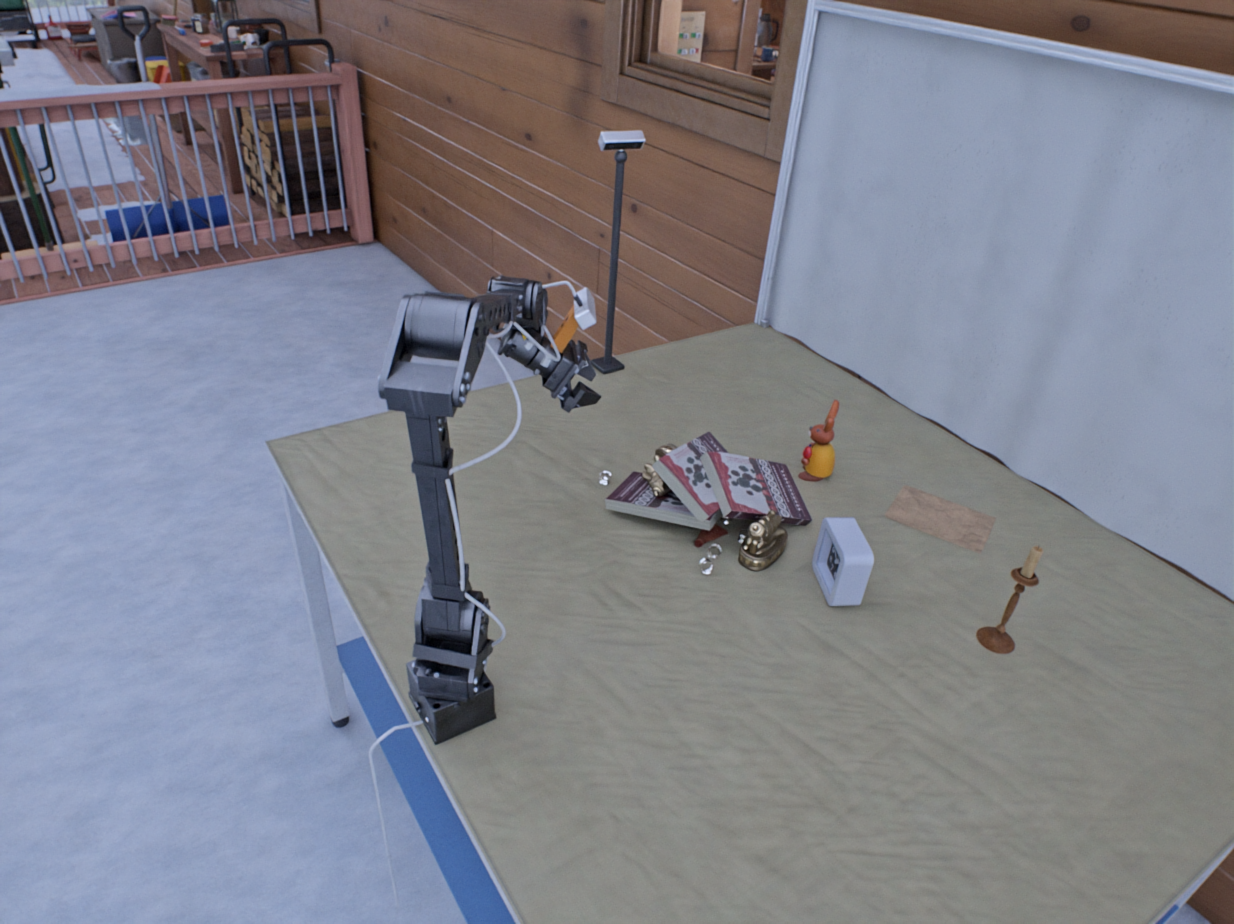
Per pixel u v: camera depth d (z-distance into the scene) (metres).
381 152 4.505
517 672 1.206
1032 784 1.094
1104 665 1.277
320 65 4.904
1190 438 1.409
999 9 1.627
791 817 1.038
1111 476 1.538
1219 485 1.393
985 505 1.609
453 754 1.087
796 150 1.985
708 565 1.422
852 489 1.629
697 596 1.357
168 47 6.023
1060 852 1.015
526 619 1.294
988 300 1.666
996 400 1.716
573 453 1.679
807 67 1.870
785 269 2.121
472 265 3.968
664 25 2.609
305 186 4.841
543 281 3.451
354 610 1.289
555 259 3.320
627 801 1.044
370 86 4.368
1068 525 1.570
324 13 4.613
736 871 0.976
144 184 5.581
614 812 1.031
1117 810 1.067
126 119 6.998
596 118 2.825
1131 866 1.003
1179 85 1.278
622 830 1.011
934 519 1.561
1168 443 1.439
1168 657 1.298
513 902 0.931
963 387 1.775
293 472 1.575
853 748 1.128
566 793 1.049
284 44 4.345
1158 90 1.302
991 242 1.628
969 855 1.006
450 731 1.098
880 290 1.901
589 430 1.753
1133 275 1.418
